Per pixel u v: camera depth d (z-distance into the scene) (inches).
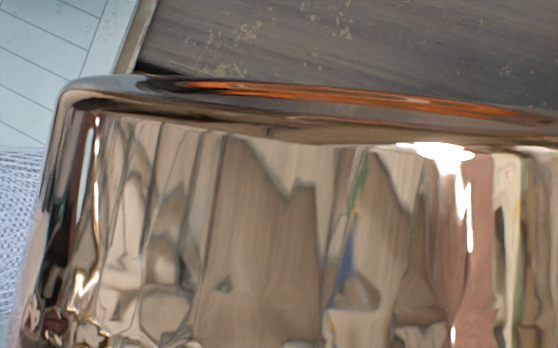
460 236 4.87
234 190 4.89
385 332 4.83
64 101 5.50
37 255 5.49
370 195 4.83
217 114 4.96
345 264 4.83
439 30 19.41
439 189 4.86
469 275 4.88
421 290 4.85
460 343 4.87
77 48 21.62
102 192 5.16
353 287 4.83
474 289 4.89
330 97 6.49
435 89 19.44
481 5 19.16
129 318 5.02
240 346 4.86
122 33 21.28
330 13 20.09
